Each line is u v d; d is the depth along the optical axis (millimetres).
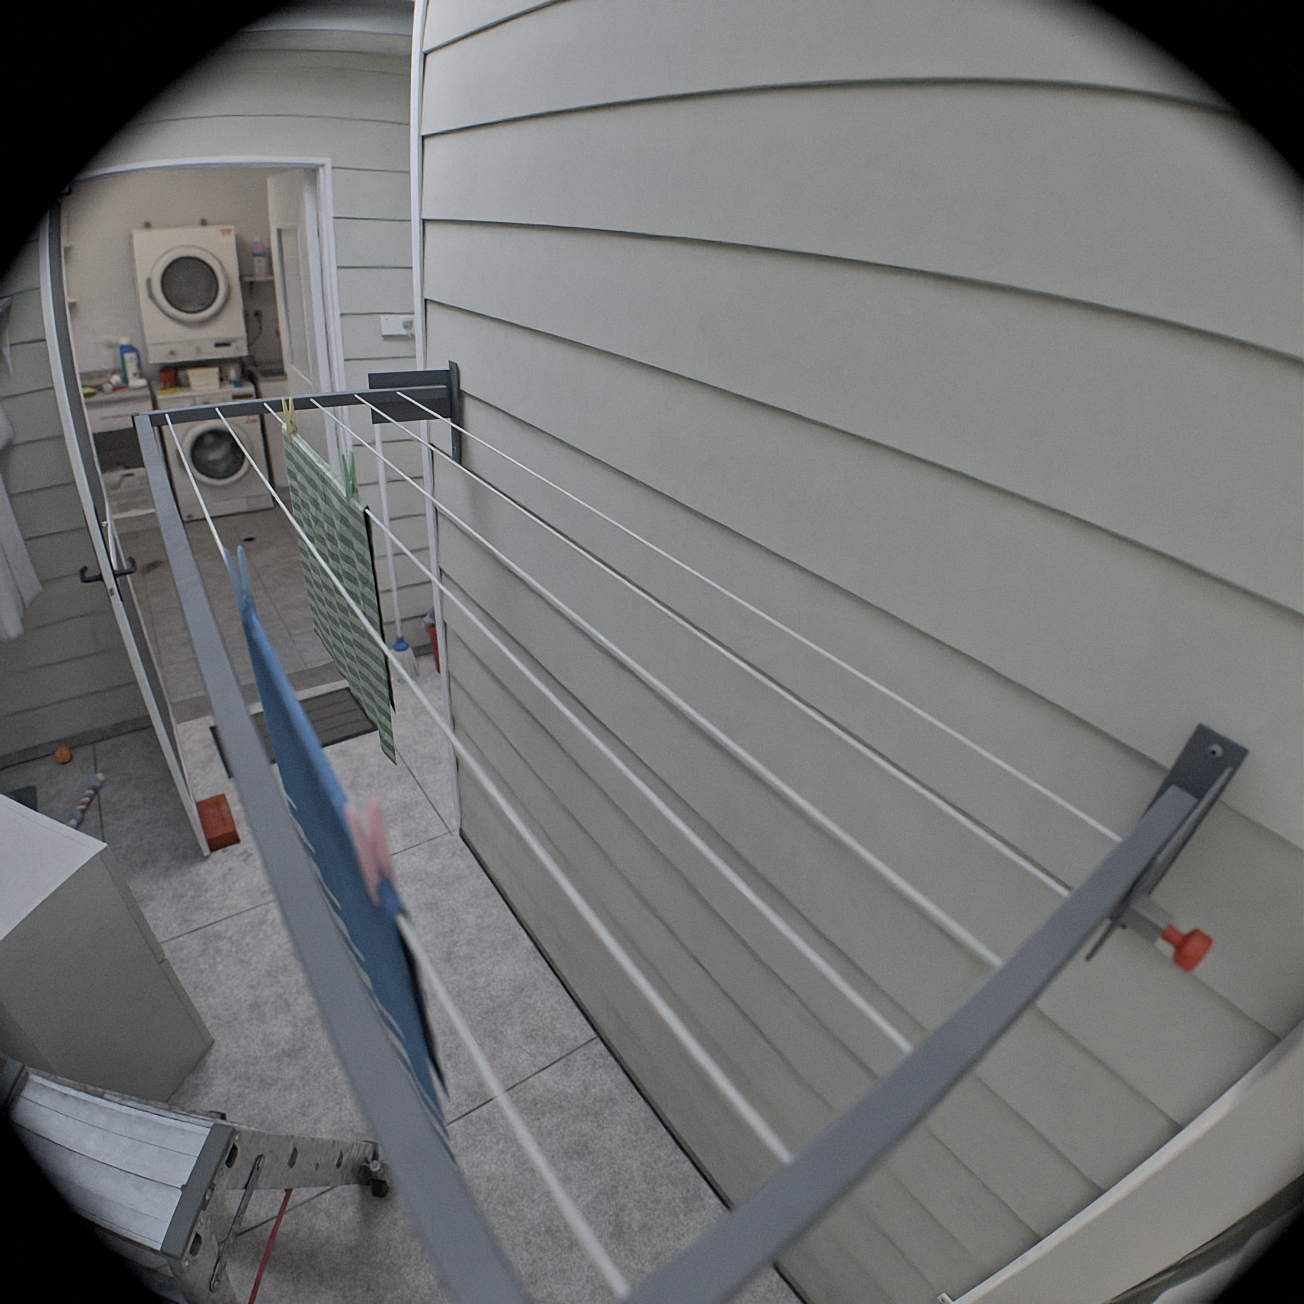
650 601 714
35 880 1179
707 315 844
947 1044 336
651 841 1346
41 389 1918
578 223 982
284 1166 1060
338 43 1823
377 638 596
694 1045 328
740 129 722
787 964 1089
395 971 430
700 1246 252
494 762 1929
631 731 1275
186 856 2193
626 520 1106
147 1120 892
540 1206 1511
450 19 1101
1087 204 489
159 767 2512
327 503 984
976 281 584
